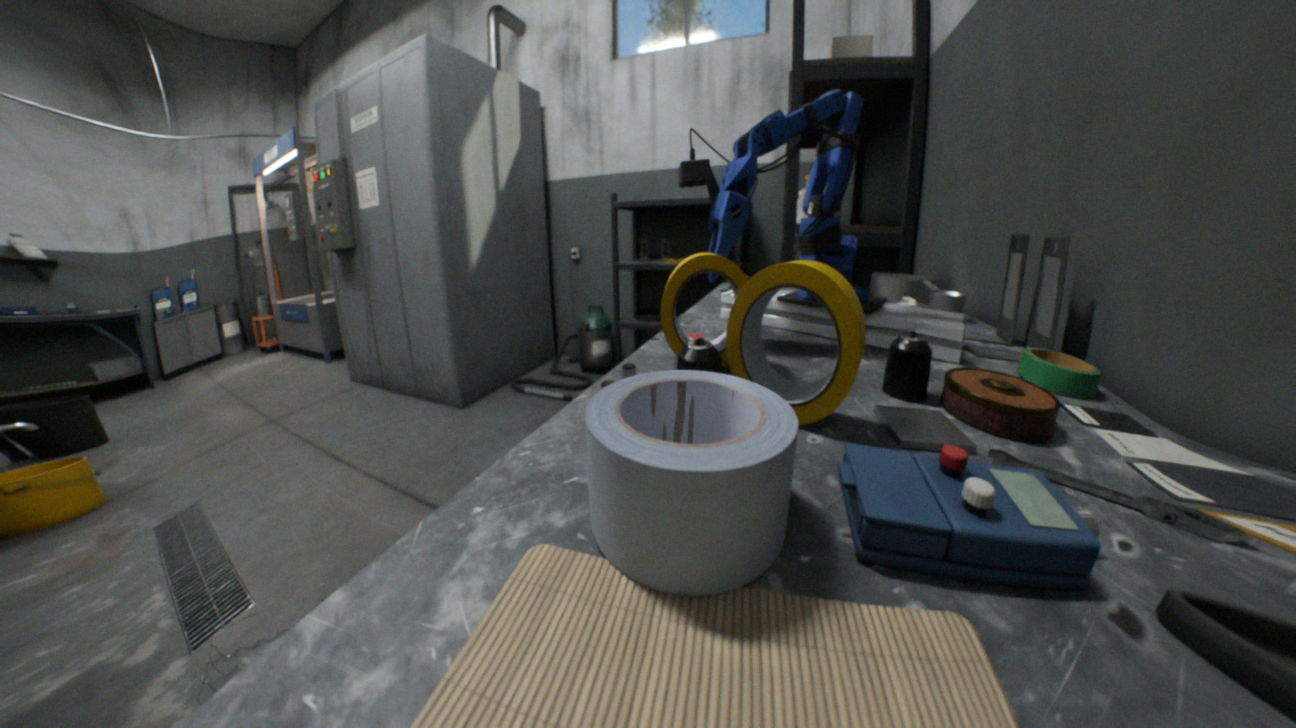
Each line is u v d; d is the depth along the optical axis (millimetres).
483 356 2753
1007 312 507
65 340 2456
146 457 1662
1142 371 267
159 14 2713
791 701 105
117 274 2690
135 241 2802
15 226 2288
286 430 2220
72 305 2412
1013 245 493
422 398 2744
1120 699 77
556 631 129
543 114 3244
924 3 889
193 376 3294
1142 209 261
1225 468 170
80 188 2464
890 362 327
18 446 1763
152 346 3095
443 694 105
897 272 1114
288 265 5057
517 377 3165
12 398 2319
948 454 168
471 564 159
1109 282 326
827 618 130
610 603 140
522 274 3115
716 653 121
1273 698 75
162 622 802
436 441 2155
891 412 282
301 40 4373
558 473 227
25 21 2309
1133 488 166
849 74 1026
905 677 106
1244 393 187
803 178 2593
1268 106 190
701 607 138
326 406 2608
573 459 242
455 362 2495
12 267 2287
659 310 3194
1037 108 462
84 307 2522
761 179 2706
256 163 3482
